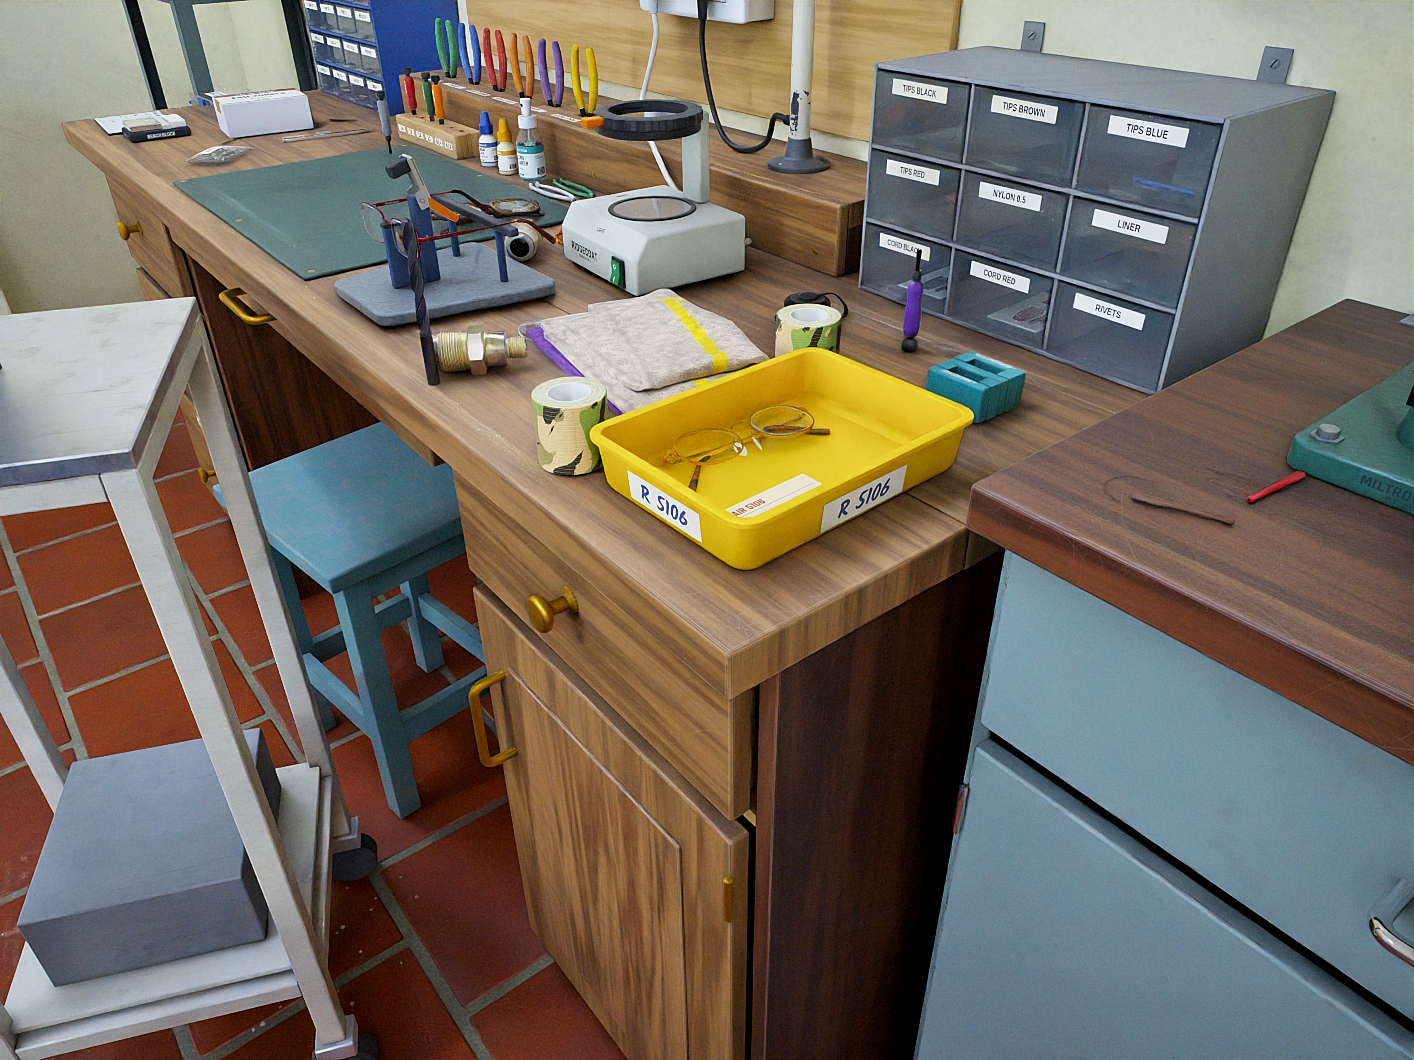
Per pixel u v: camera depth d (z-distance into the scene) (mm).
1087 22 871
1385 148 731
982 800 668
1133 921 597
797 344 779
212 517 2159
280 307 999
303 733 1218
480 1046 1178
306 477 1393
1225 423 609
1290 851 495
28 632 1837
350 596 1246
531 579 812
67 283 2717
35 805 1493
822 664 626
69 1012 983
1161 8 819
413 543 1262
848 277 1013
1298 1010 525
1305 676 438
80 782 1099
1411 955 424
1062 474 561
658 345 794
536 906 1157
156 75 2177
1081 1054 679
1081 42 882
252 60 2677
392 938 1297
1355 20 718
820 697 641
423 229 941
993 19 940
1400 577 476
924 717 743
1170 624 483
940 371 751
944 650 718
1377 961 478
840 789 710
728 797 666
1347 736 451
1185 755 525
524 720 943
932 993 800
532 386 808
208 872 997
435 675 1723
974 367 756
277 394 1710
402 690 1692
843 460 691
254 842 910
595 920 985
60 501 703
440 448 770
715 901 743
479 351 808
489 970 1257
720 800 677
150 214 1555
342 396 1784
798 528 593
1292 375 664
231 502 1040
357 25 1705
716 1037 840
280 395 1714
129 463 700
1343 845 471
